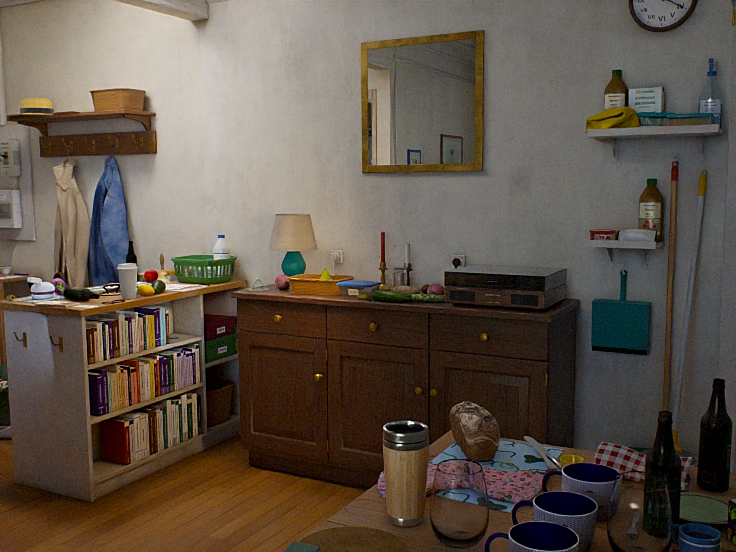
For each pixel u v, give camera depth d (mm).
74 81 4715
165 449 3797
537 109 3406
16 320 3498
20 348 3505
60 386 3406
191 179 4366
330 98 3890
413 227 3749
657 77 3162
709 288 3154
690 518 1404
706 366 3190
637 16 3152
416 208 3731
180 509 3310
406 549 1291
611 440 3407
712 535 1245
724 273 2574
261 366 3687
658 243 3099
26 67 4900
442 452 1778
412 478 1380
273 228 3841
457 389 3219
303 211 4036
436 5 3575
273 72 4033
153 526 3146
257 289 3784
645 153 3215
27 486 3577
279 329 3614
